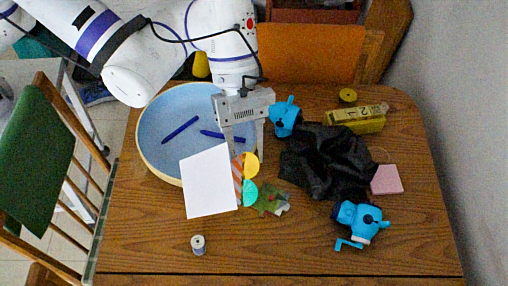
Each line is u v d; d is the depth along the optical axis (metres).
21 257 1.687
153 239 0.964
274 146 1.115
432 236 0.989
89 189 1.863
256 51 0.823
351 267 0.943
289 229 0.988
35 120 0.983
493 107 0.912
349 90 1.209
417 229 0.998
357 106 1.199
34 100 0.976
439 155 1.163
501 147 0.880
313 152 1.093
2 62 1.454
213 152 0.852
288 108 1.047
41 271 0.773
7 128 0.920
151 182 1.045
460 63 1.057
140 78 0.755
